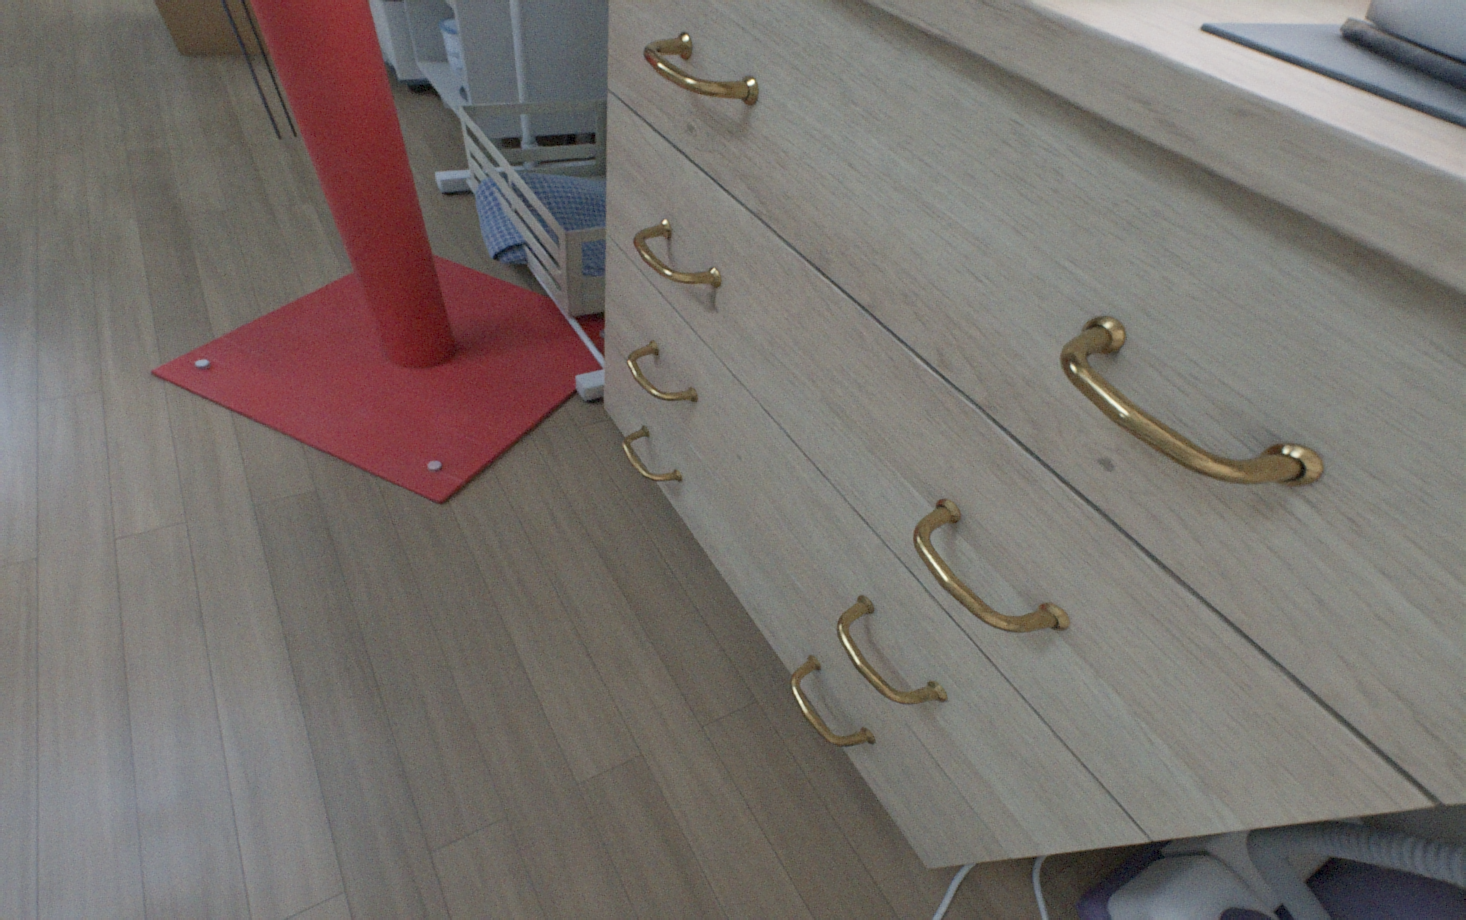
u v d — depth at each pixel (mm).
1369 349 232
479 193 1360
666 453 888
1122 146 275
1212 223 258
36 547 838
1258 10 324
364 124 790
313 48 710
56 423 968
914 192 376
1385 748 273
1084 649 392
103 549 848
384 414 1050
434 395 1092
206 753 709
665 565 946
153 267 1231
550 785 734
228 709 741
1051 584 395
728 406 677
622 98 630
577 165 1566
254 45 1913
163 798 677
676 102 553
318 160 824
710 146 534
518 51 1368
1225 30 266
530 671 817
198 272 1239
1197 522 306
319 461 986
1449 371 216
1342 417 245
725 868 703
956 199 354
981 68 315
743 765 776
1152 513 323
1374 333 229
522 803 718
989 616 391
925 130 354
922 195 372
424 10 1687
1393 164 196
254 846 660
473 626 846
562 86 1542
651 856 701
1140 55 240
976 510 426
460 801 711
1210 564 308
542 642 844
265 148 1577
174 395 1033
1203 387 283
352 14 706
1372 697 271
